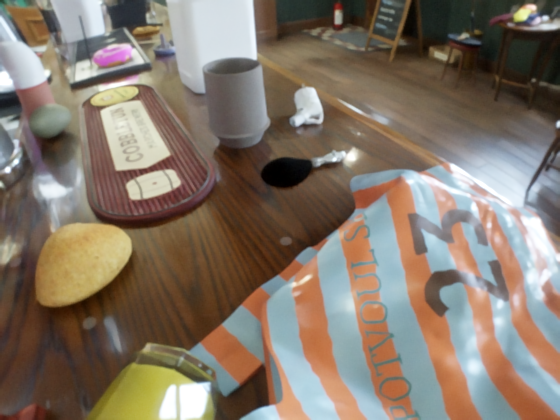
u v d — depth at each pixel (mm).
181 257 347
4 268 337
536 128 2727
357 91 3346
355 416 202
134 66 823
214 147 518
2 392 241
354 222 294
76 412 226
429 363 240
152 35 1137
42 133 543
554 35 2606
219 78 442
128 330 284
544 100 3222
